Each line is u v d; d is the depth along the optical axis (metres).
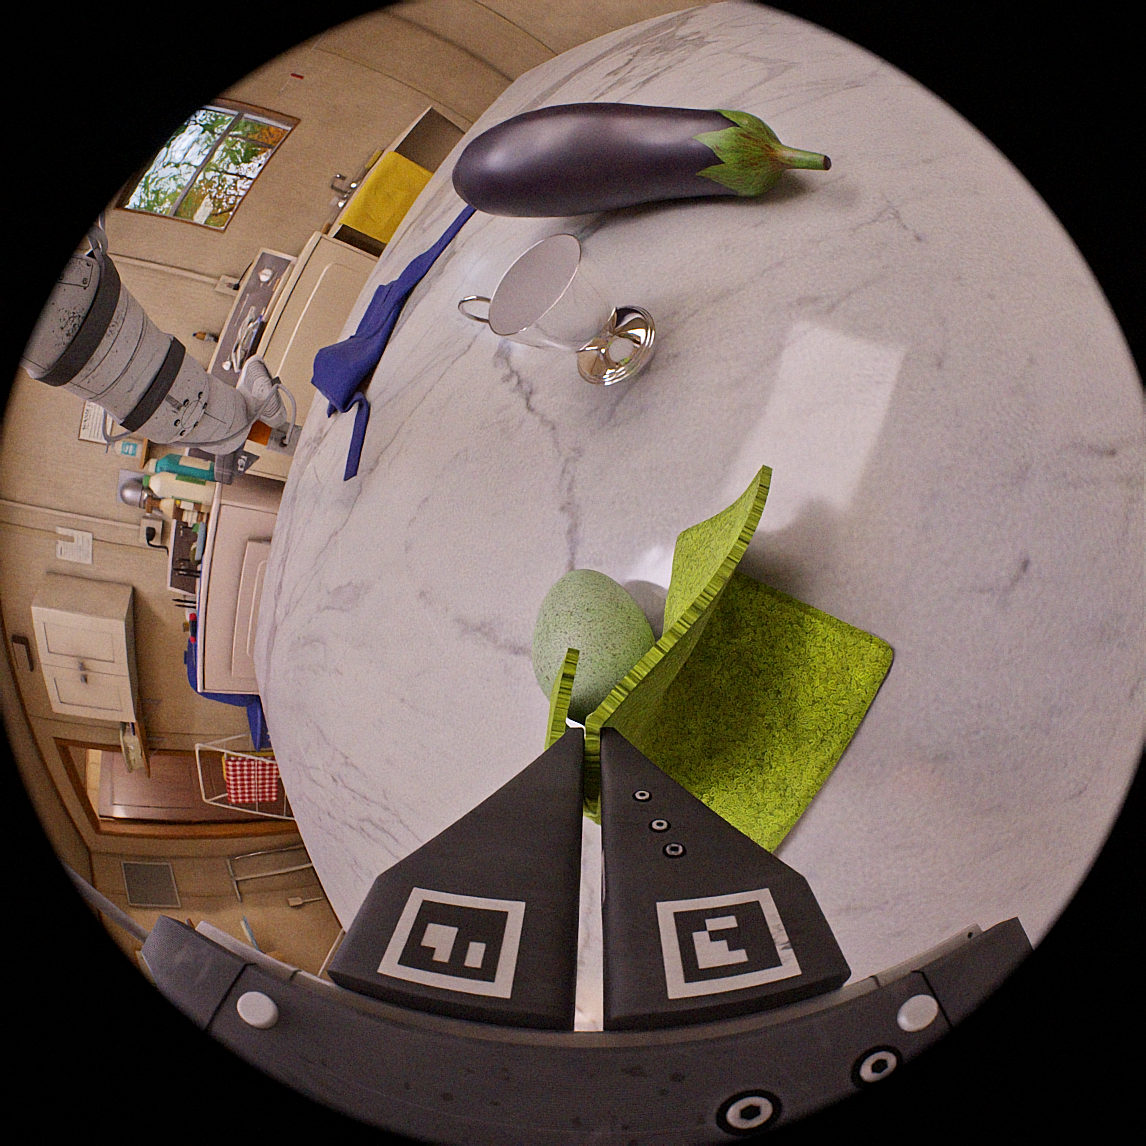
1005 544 0.116
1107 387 0.068
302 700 0.613
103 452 0.973
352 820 0.456
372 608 0.441
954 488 0.133
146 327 0.139
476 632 0.316
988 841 0.096
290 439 0.406
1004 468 0.116
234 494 0.952
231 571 0.988
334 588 0.534
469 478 0.347
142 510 1.223
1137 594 0.062
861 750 0.147
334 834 0.505
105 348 0.105
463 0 0.499
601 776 0.095
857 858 0.135
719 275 0.216
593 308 0.199
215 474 0.393
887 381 0.154
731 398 0.207
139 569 1.298
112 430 0.972
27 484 0.664
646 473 0.237
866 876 0.130
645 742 0.198
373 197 0.890
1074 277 0.066
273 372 0.884
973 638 0.123
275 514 1.022
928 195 0.122
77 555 1.000
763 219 0.197
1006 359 0.111
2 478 0.513
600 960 0.206
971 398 0.126
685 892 0.054
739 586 0.191
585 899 0.223
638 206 0.266
